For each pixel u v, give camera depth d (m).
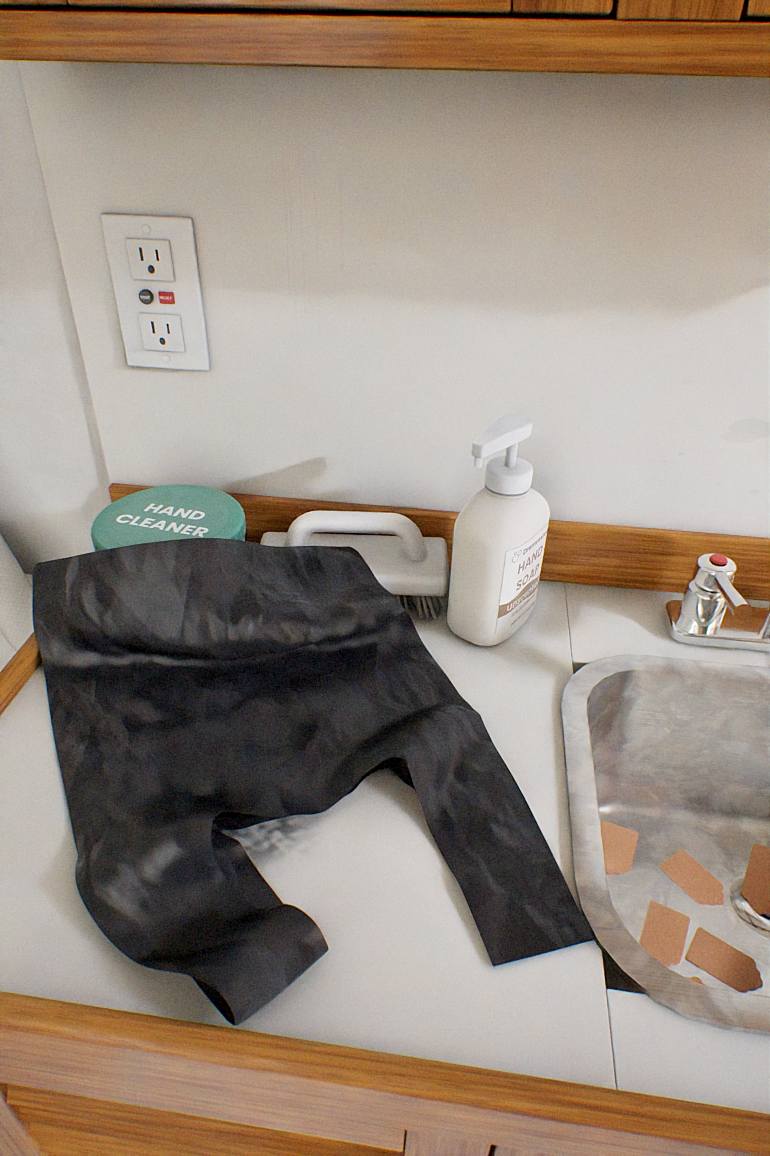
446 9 0.341
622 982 0.417
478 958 0.388
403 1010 0.366
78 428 0.660
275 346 0.587
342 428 0.620
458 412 0.598
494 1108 0.323
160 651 0.551
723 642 0.593
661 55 0.339
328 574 0.591
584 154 0.485
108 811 0.443
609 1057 0.351
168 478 0.671
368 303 0.559
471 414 0.597
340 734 0.507
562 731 0.521
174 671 0.561
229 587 0.554
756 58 0.335
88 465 0.681
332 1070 0.332
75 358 0.622
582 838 0.444
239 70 0.485
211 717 0.517
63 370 0.630
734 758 0.600
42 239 0.570
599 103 0.469
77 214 0.551
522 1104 0.323
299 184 0.519
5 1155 0.512
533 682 0.561
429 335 0.566
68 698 0.534
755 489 0.600
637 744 0.606
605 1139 0.325
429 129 0.489
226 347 0.593
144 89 0.499
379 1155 0.429
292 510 0.663
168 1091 0.405
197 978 0.344
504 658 0.583
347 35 0.351
